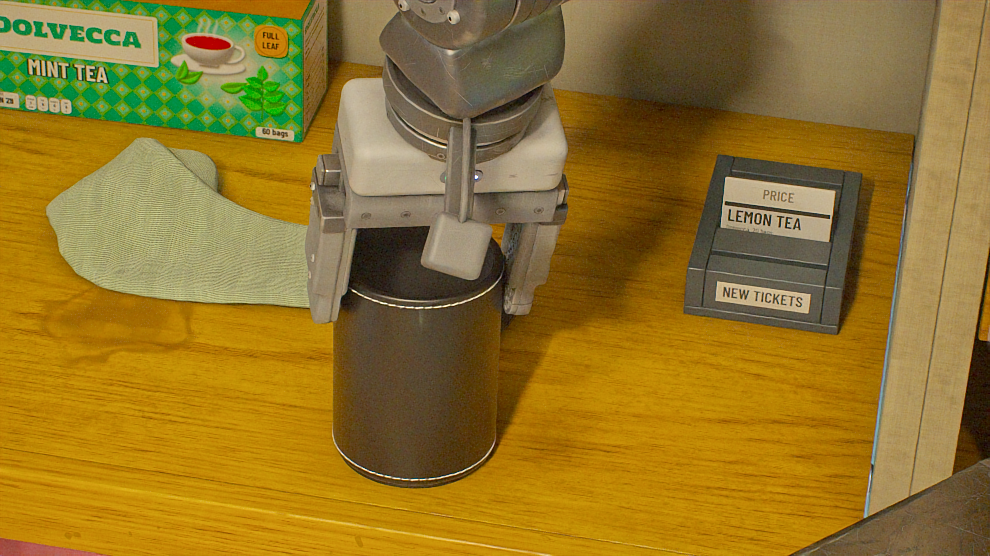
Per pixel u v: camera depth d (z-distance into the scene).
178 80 1.514
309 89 1.524
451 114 1.063
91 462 1.243
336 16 1.601
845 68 1.549
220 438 1.264
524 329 1.359
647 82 1.581
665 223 1.459
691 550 1.202
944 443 1.185
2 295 1.368
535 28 1.067
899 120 1.560
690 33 1.558
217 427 1.272
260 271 1.384
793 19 1.539
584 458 1.261
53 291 1.373
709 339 1.357
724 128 1.560
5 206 1.447
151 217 1.405
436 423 1.213
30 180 1.473
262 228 1.415
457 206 1.058
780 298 1.360
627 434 1.280
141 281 1.371
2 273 1.387
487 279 1.192
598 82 1.588
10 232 1.423
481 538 1.203
